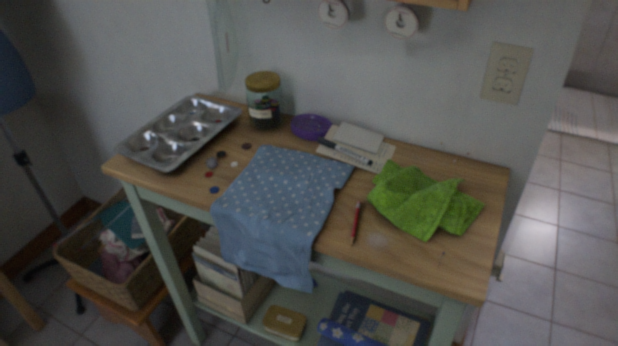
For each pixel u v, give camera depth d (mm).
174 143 918
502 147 845
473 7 710
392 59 838
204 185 851
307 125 970
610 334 1382
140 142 953
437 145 912
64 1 1166
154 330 1340
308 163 883
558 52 689
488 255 691
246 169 873
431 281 658
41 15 1253
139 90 1257
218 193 831
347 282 1378
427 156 897
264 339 1440
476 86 793
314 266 1407
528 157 831
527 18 680
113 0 1078
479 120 832
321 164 880
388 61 844
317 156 900
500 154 856
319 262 802
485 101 803
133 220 1288
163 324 1493
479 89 794
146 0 1028
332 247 718
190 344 1432
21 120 1543
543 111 762
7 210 1579
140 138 951
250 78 938
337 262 777
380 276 745
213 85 1105
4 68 1061
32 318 1427
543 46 695
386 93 891
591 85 2630
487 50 743
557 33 672
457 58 777
